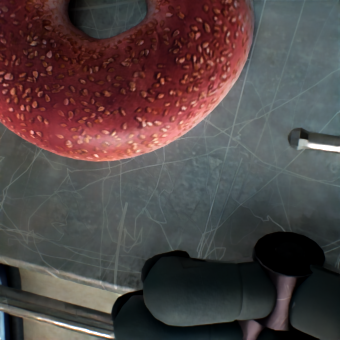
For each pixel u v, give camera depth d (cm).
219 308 16.4
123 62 26.5
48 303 37.9
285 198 28.1
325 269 16.6
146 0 27.6
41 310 37.7
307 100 28.1
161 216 28.6
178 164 28.6
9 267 108.8
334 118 27.9
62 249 29.1
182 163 28.6
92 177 29.0
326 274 16.5
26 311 37.8
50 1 27.3
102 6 29.1
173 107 26.5
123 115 26.4
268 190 28.2
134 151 27.2
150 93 26.4
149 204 28.7
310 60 28.1
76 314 37.6
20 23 26.7
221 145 28.4
